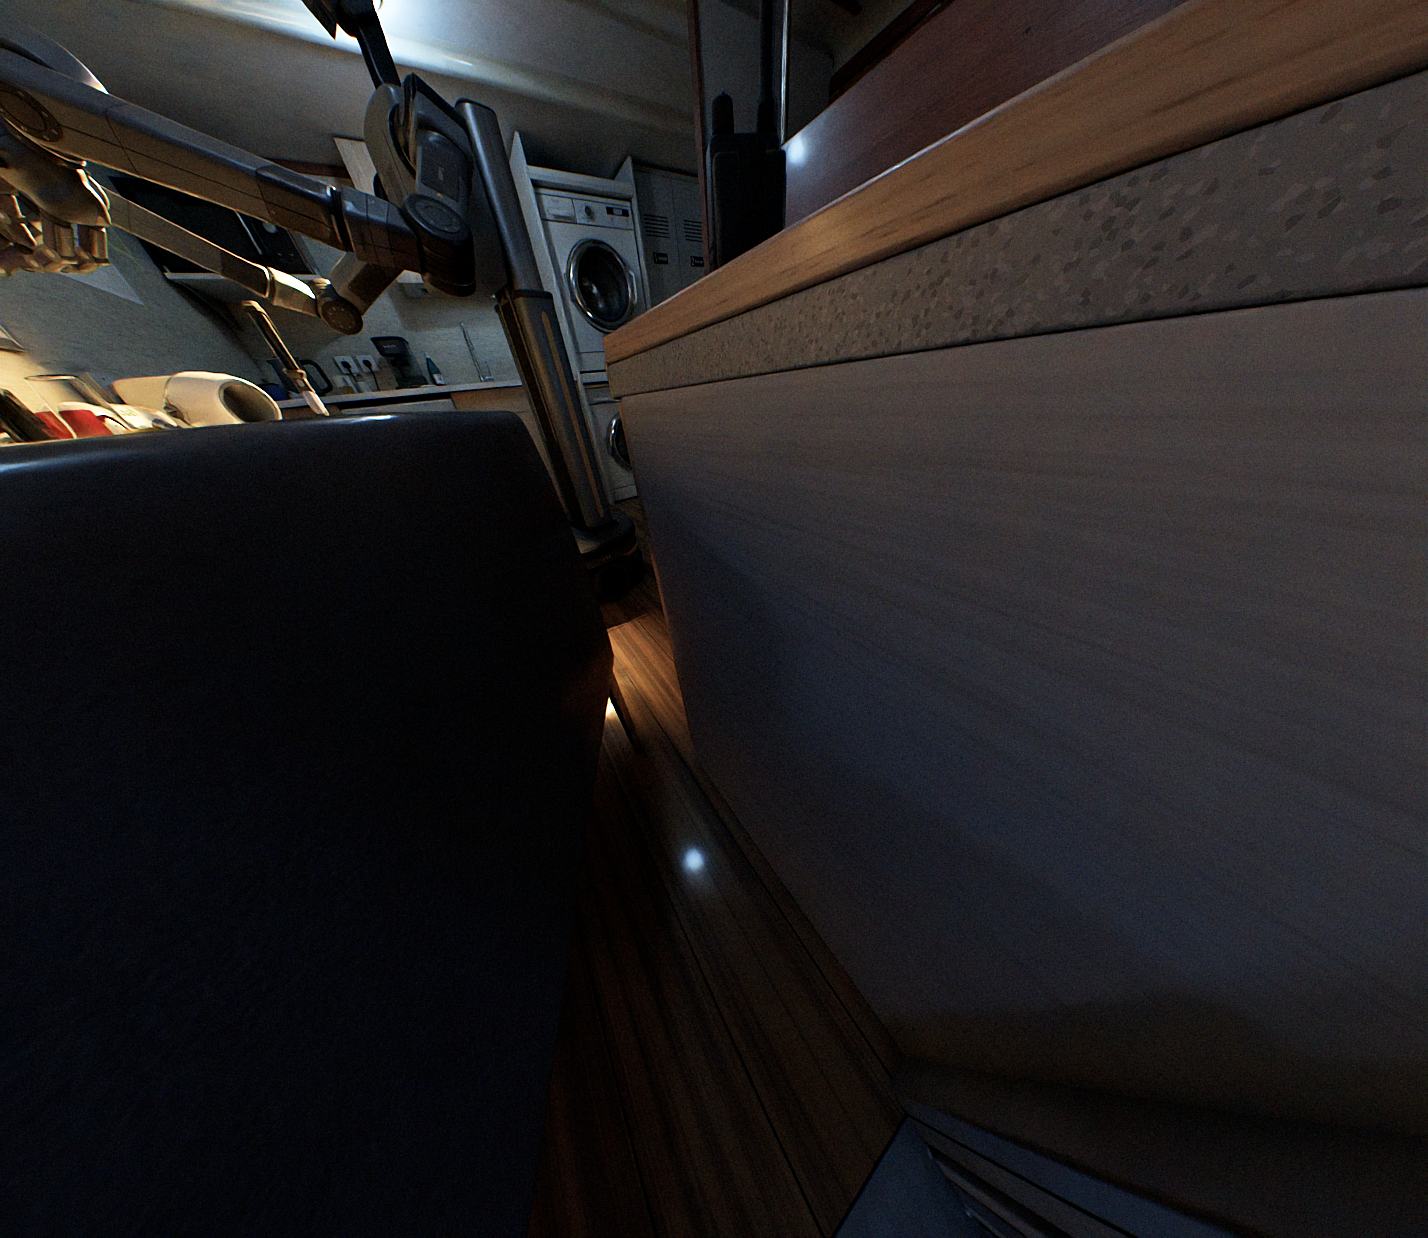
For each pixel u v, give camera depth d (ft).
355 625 0.484
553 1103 1.265
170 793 0.287
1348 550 0.208
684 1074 1.300
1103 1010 0.484
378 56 2.235
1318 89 0.165
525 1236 0.594
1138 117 0.210
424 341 6.925
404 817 0.505
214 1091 0.274
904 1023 1.158
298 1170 0.314
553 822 0.965
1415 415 0.177
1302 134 0.173
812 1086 1.248
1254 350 0.209
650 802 2.240
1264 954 0.312
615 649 3.680
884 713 0.632
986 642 0.426
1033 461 0.322
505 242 2.917
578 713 1.292
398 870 0.480
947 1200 1.029
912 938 0.876
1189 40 0.187
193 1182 0.252
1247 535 0.238
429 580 0.642
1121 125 0.216
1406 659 0.204
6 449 0.258
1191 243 0.213
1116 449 0.275
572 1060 1.353
